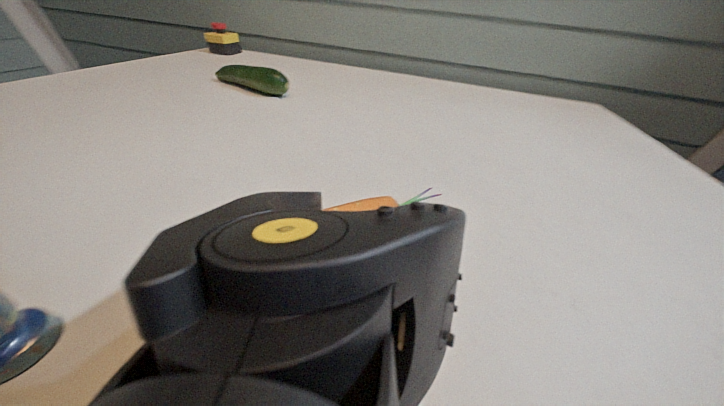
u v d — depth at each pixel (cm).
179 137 31.4
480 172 30.6
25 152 26.3
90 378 12.0
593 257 21.0
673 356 15.1
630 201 28.2
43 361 12.4
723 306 18.2
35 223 19.1
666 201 28.9
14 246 17.4
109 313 14.4
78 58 109.0
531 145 38.3
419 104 49.6
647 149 41.0
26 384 11.7
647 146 42.0
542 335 15.5
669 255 21.9
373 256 5.4
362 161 30.4
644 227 24.7
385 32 67.9
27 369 12.0
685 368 14.6
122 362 12.7
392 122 41.0
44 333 12.5
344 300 5.3
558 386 13.4
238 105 41.5
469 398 12.7
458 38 64.0
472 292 17.5
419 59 70.1
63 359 12.5
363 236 6.2
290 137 33.8
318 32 72.9
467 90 61.3
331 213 8.1
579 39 57.3
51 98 37.8
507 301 17.2
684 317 17.2
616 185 30.8
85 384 11.8
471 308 16.5
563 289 18.3
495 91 62.9
